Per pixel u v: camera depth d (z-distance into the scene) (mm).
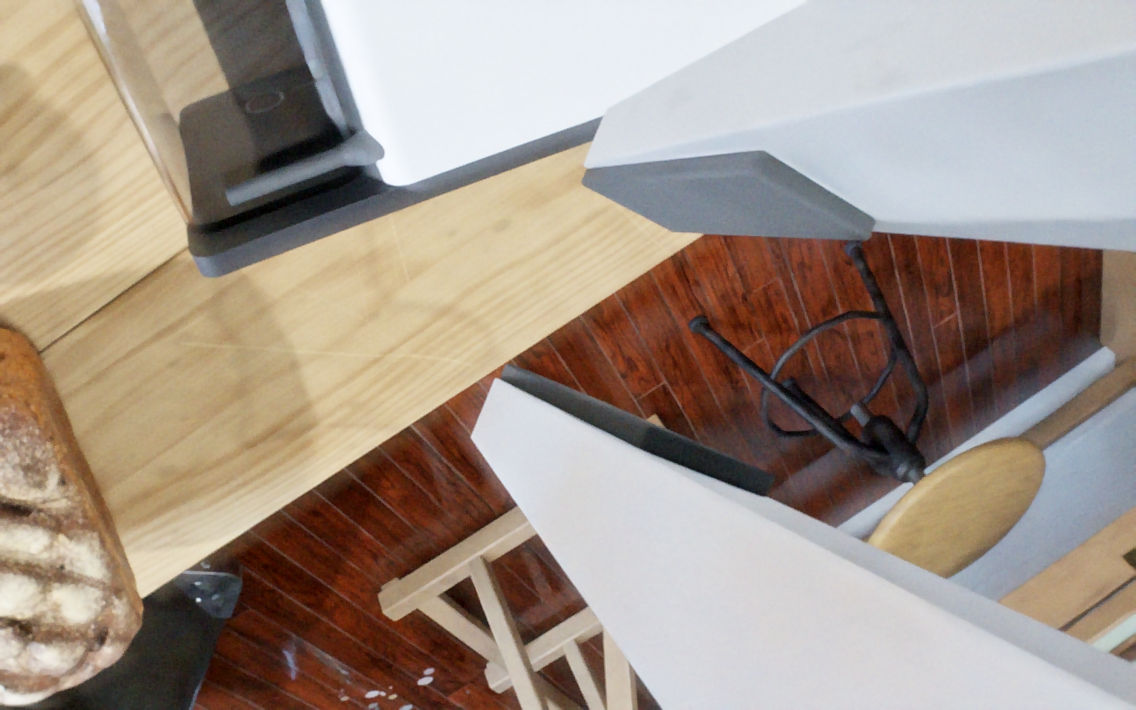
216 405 445
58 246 366
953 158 55
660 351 1660
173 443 449
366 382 471
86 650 391
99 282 383
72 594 359
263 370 443
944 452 2279
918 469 1424
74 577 360
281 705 1915
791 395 1514
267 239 275
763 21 290
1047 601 1267
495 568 1882
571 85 280
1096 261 2017
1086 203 52
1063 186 52
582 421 77
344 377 463
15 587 337
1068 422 2062
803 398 1789
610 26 272
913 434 1452
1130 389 2068
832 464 2111
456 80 265
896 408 2067
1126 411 2173
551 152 293
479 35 259
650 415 1760
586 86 282
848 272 1717
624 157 87
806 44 62
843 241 1660
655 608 53
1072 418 2063
